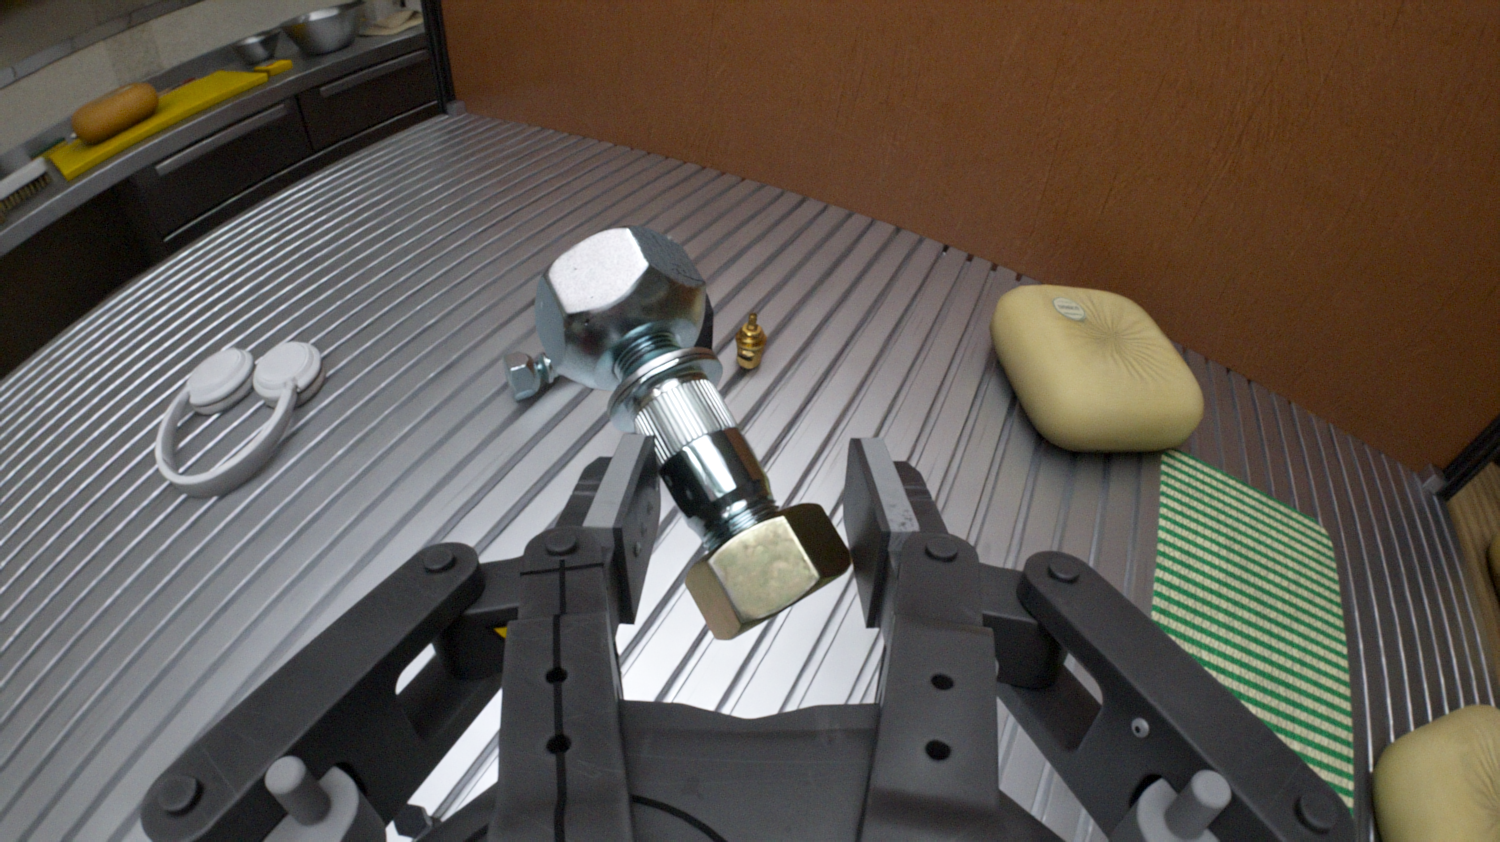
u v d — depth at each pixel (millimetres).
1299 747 322
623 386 125
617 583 97
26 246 861
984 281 719
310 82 1020
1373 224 447
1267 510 488
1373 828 268
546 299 131
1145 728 58
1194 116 506
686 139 864
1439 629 387
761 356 566
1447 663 359
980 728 52
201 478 388
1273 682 362
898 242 763
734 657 376
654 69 805
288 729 51
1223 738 51
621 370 136
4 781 201
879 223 796
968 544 88
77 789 223
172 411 428
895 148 721
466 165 860
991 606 82
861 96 695
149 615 325
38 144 791
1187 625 400
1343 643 382
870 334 619
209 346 542
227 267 647
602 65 839
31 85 717
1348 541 467
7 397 445
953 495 481
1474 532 496
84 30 778
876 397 554
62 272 982
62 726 247
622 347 131
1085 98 561
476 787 299
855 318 636
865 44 647
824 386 576
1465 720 253
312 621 353
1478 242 372
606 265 127
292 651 335
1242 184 518
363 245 686
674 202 795
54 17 691
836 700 360
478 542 416
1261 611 408
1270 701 351
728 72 757
